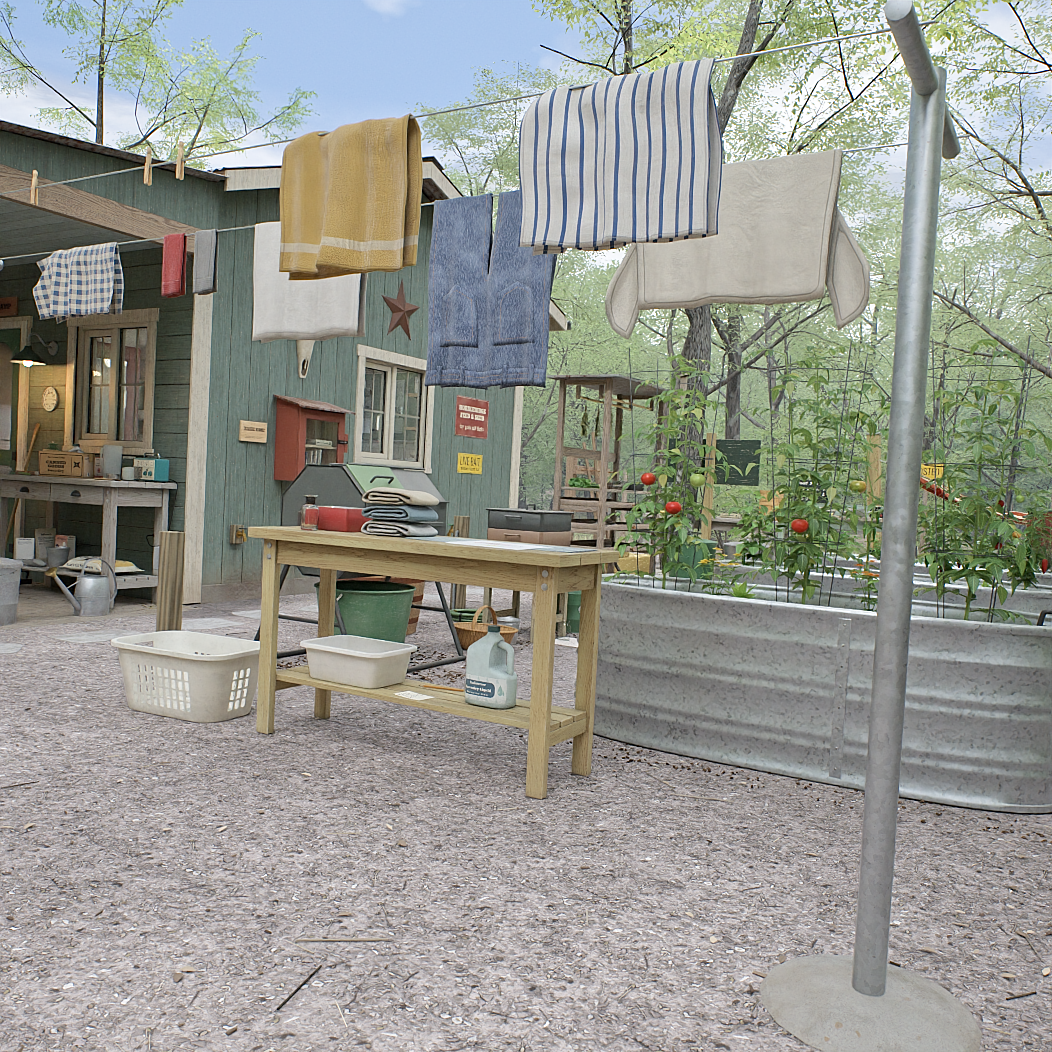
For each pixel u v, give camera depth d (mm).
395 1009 1732
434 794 2946
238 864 2339
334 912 2107
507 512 6025
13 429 7754
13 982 1753
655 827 2756
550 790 3045
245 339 7140
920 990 1834
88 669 4489
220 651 3976
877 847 1778
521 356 2478
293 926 2031
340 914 2088
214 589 7021
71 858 2321
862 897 1797
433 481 9307
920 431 1752
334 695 4221
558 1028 1698
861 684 3204
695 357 9483
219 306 6908
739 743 3414
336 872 2322
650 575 3930
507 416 10405
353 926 2046
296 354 7605
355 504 4608
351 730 3647
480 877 2338
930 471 10901
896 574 1758
